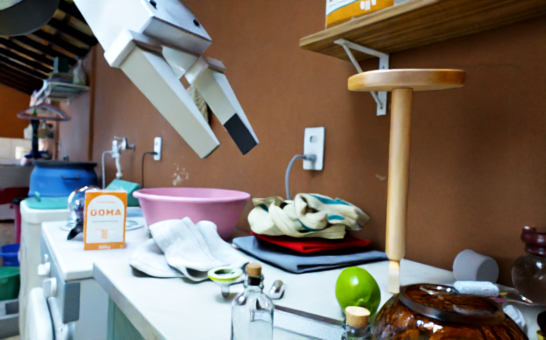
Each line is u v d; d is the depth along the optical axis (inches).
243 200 41.09
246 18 54.23
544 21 25.18
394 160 22.67
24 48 184.00
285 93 46.53
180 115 9.91
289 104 45.84
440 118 30.53
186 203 37.82
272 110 48.56
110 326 26.74
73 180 105.02
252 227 30.43
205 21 64.59
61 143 184.36
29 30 15.82
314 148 41.53
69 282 29.58
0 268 103.51
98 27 11.06
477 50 28.39
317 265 27.23
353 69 37.95
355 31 29.15
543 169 24.83
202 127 9.84
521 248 25.68
